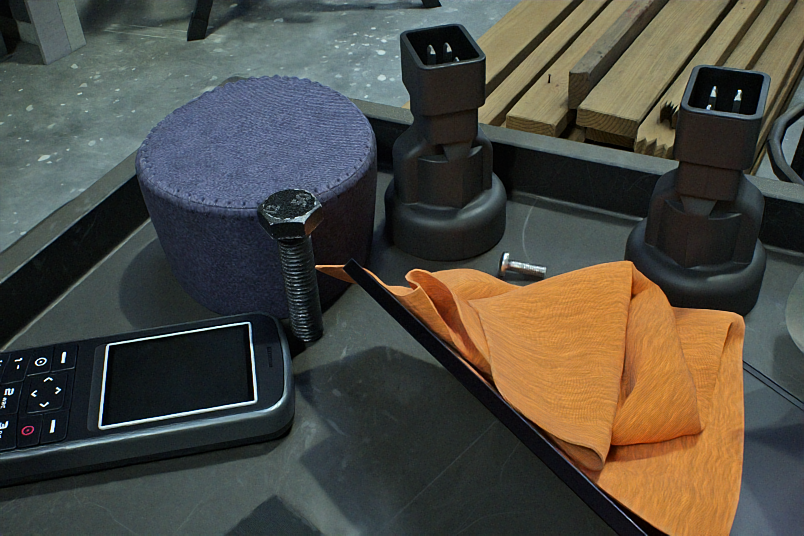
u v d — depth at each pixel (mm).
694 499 257
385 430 297
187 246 326
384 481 281
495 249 368
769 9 1871
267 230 297
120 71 2227
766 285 343
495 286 317
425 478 282
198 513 276
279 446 294
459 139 340
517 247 369
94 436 281
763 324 327
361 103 418
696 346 293
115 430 283
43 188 1835
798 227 350
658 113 1571
